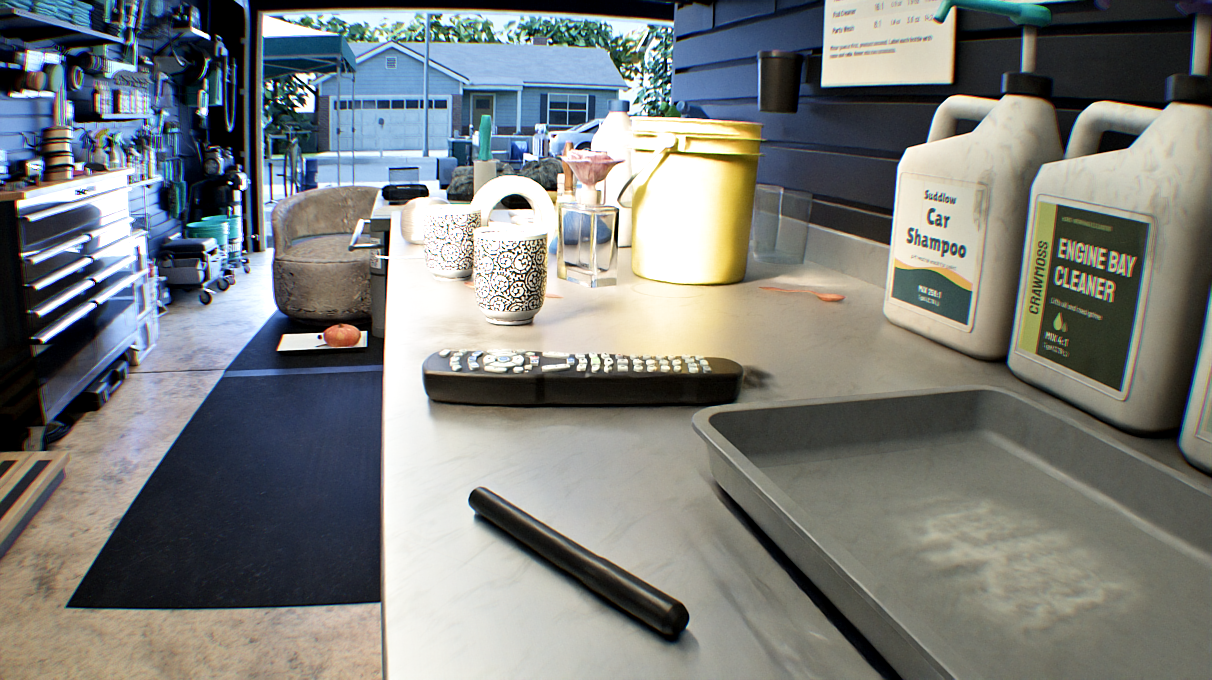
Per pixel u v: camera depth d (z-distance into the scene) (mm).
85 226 2621
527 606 304
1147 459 365
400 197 2010
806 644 282
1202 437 422
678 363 545
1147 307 469
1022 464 440
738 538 362
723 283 958
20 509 1811
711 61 1532
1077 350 540
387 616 291
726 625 295
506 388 515
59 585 1635
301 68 10654
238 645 1538
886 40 945
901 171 753
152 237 4786
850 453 453
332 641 1595
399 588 310
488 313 727
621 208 1198
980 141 652
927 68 870
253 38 6005
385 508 377
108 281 2893
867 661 271
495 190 973
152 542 1893
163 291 4308
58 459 2131
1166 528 342
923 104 898
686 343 693
